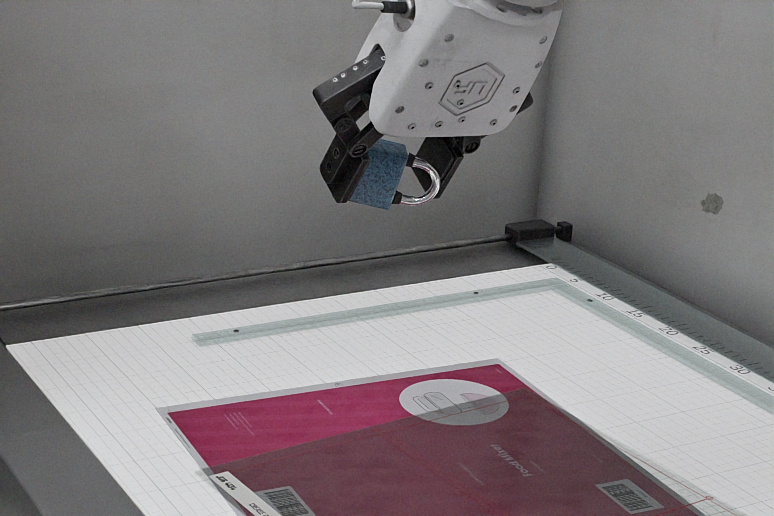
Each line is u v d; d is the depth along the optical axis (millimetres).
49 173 1497
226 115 1572
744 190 1502
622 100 1649
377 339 1423
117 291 1465
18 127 1467
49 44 1457
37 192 1497
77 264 1541
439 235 1753
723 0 1495
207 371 1335
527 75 907
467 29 851
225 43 1547
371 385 1323
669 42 1571
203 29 1530
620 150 1662
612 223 1690
